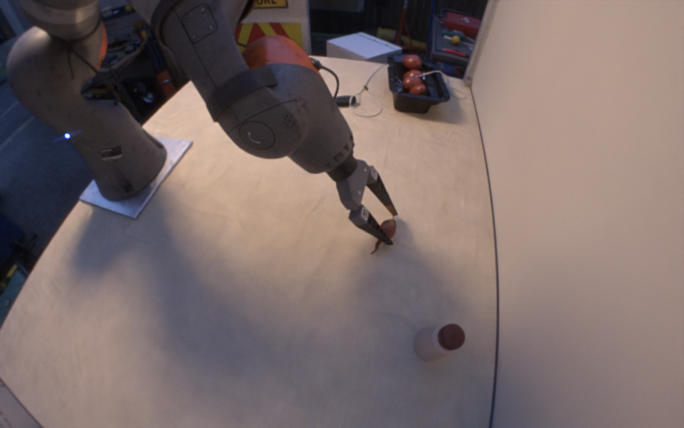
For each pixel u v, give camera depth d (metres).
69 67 0.333
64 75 0.331
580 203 0.283
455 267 0.502
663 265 0.146
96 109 0.435
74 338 0.393
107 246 0.519
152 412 0.340
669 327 0.126
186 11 0.195
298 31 1.499
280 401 0.371
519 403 0.296
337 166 0.389
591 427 0.166
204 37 0.209
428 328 0.399
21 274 0.867
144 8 0.192
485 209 0.581
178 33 0.209
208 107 0.261
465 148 0.699
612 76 0.223
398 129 0.735
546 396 0.250
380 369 0.401
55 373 0.347
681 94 0.130
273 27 1.506
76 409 0.317
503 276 0.467
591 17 0.247
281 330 0.437
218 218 0.564
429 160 0.666
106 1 1.274
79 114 0.397
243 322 0.442
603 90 0.242
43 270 0.472
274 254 0.518
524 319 0.359
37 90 0.300
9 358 0.340
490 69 0.703
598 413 0.166
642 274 0.168
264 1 1.351
